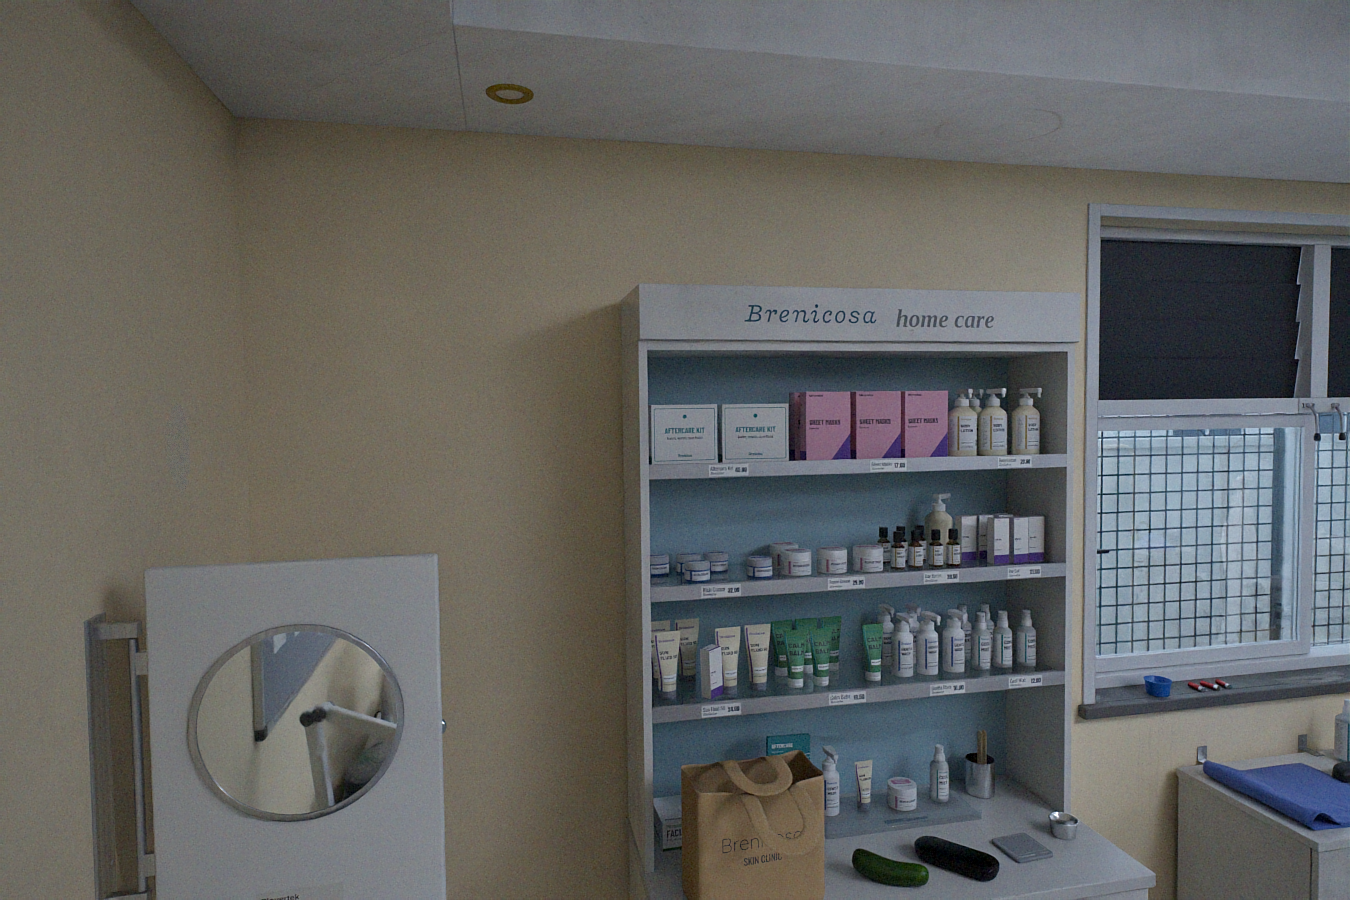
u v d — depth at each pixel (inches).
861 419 69.02
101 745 41.14
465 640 70.14
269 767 42.49
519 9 50.40
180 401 52.42
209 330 57.90
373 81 57.95
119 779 43.29
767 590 65.77
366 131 66.70
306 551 67.04
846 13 55.05
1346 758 86.29
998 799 75.97
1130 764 85.61
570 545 71.78
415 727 44.16
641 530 63.29
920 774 79.09
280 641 42.34
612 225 71.40
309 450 66.76
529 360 70.33
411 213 67.72
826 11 54.74
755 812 55.14
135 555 45.62
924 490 77.92
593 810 73.23
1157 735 86.20
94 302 41.68
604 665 72.90
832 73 57.47
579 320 71.12
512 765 71.48
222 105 61.82
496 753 71.13
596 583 72.43
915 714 78.71
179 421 52.19
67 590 38.54
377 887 44.08
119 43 45.19
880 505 76.98
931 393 70.20
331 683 42.98
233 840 42.40
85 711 39.96
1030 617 76.77
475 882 71.20
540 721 71.85
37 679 35.97
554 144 70.03
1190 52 61.08
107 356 42.91
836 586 67.06
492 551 70.32
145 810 41.80
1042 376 74.31
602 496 72.22
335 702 43.06
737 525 73.96
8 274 34.50
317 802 43.08
